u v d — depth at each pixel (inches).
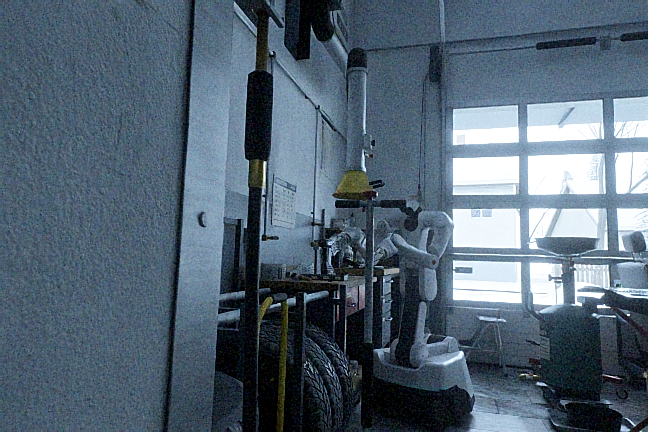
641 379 160.09
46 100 5.97
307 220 139.57
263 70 15.84
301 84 134.11
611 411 112.51
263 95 15.59
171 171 8.57
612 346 163.14
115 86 7.17
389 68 198.25
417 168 190.19
